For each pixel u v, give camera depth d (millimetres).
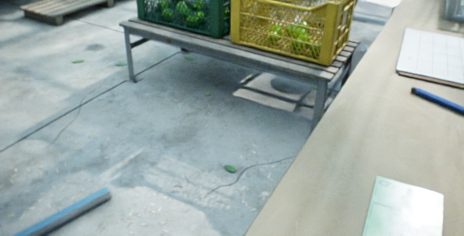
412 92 543
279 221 325
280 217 329
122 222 1389
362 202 351
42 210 1403
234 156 1751
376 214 337
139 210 1443
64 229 1339
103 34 2881
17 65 2369
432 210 345
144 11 2155
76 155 1685
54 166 1613
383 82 564
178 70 2456
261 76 2464
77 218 1387
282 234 313
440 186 376
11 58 2447
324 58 1801
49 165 1616
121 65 2462
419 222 332
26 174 1557
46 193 1478
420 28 788
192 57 2639
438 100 516
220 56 1947
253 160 1736
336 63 1861
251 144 1837
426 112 498
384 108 499
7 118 1881
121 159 1684
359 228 324
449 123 478
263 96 2242
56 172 1583
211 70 2488
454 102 526
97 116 1954
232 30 1950
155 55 2626
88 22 3075
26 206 1412
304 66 1827
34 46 2624
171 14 2088
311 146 418
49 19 2975
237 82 2371
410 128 462
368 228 323
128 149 1746
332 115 476
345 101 508
